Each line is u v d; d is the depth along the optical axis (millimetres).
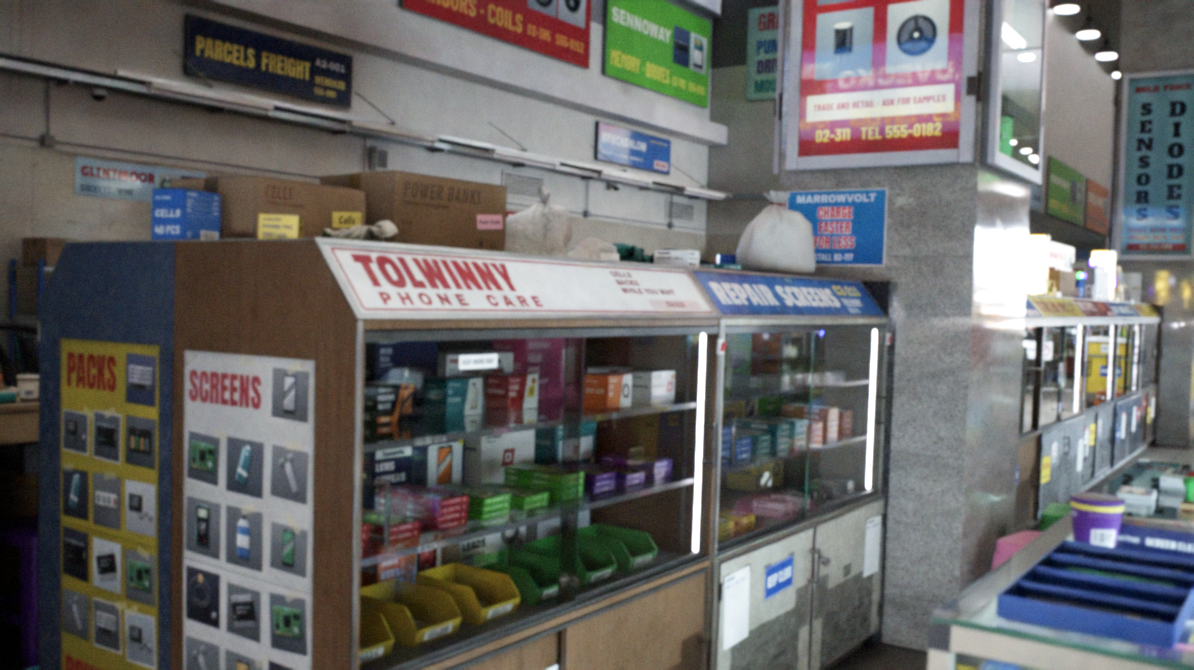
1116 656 1114
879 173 4027
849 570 3671
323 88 10963
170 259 2116
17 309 8567
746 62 17316
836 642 3608
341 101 11169
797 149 4168
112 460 2255
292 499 1902
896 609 4015
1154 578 1371
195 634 2087
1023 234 4399
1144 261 10447
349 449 1812
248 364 1971
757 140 17224
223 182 2376
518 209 13753
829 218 4142
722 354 2863
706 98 17469
